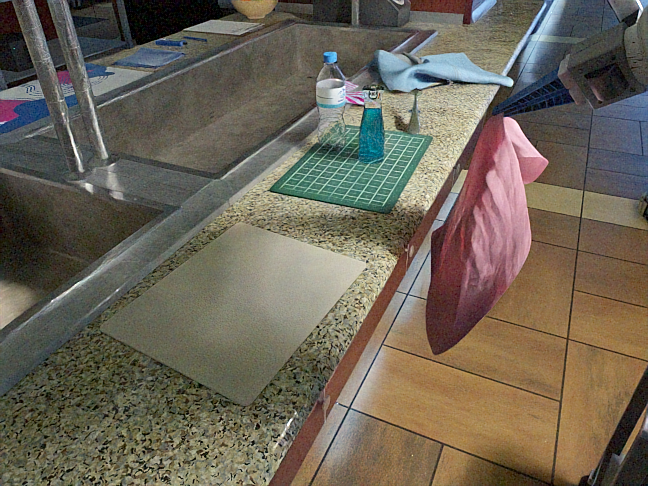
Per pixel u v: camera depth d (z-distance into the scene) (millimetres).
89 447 523
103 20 6870
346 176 1002
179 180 977
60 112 925
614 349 1804
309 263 771
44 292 1025
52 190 1018
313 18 2196
